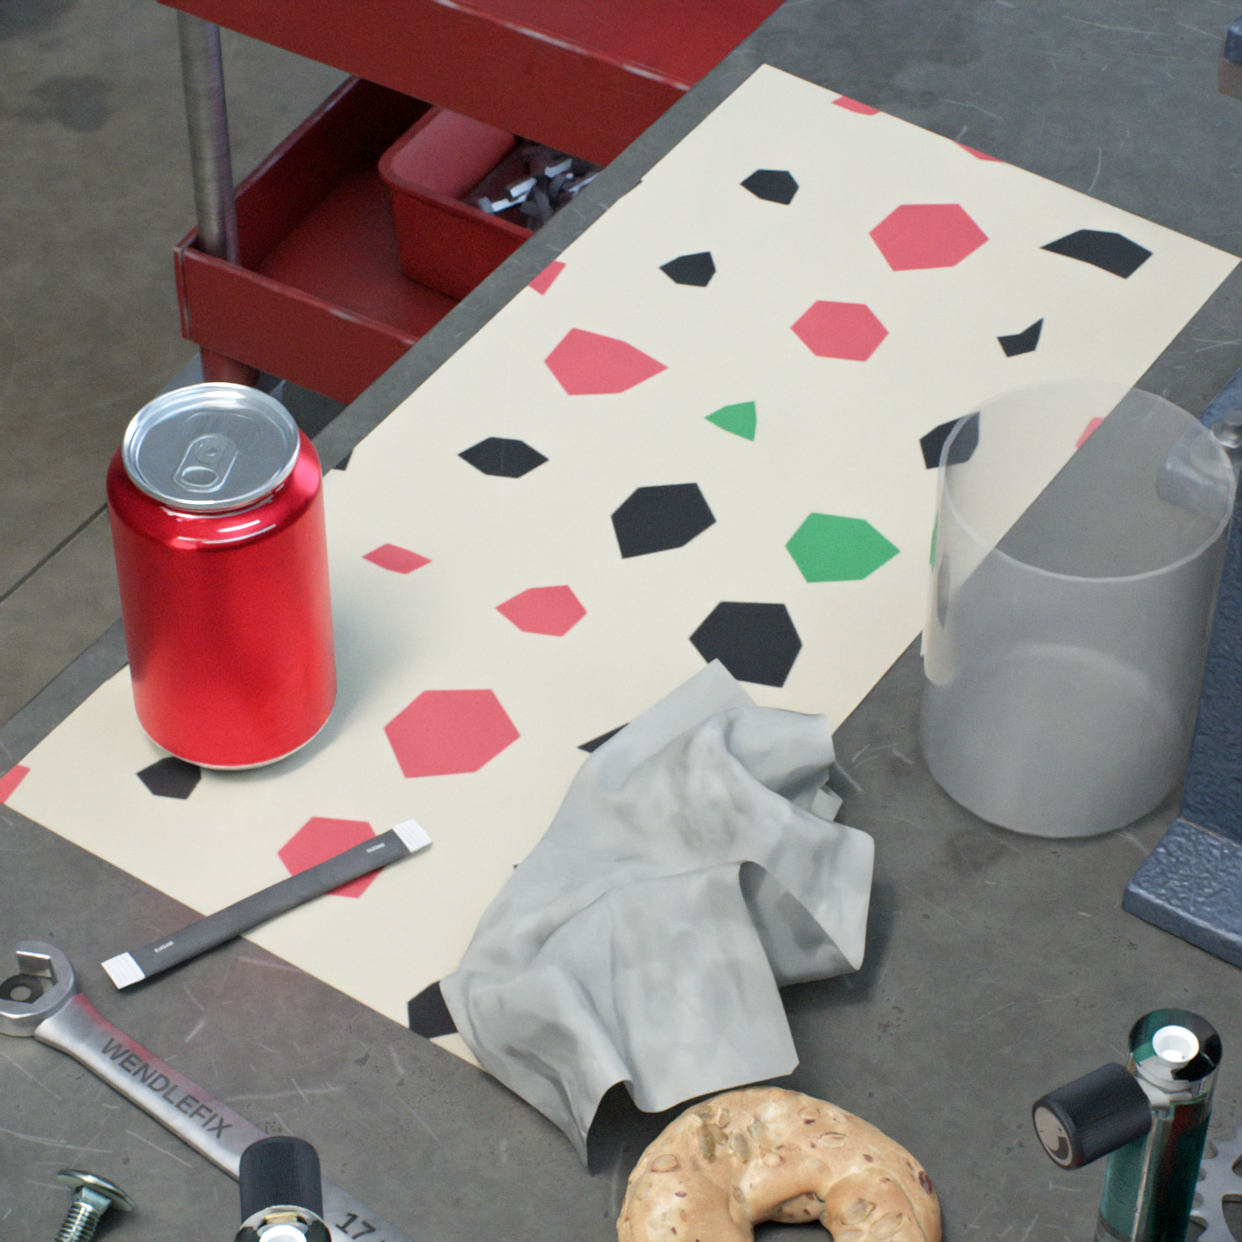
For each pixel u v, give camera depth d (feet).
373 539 4.122
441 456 4.218
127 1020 3.647
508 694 3.956
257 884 3.768
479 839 3.812
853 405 4.281
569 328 4.374
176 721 3.800
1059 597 4.065
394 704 3.945
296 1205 3.086
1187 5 4.833
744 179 4.572
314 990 3.675
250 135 9.138
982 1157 3.535
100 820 3.828
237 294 7.580
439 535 4.127
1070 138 4.636
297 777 3.871
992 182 4.570
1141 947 3.717
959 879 3.779
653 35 7.027
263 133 9.144
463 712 3.937
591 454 4.221
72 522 8.170
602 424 4.257
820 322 4.384
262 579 3.650
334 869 3.753
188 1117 3.539
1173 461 4.135
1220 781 3.716
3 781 3.866
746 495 4.174
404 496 4.171
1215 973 3.694
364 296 7.838
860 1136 3.443
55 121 9.175
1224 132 4.645
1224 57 3.144
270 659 3.734
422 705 3.944
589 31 7.035
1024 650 4.008
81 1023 3.619
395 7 6.793
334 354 7.541
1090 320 4.388
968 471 4.203
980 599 4.063
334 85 9.281
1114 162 4.602
